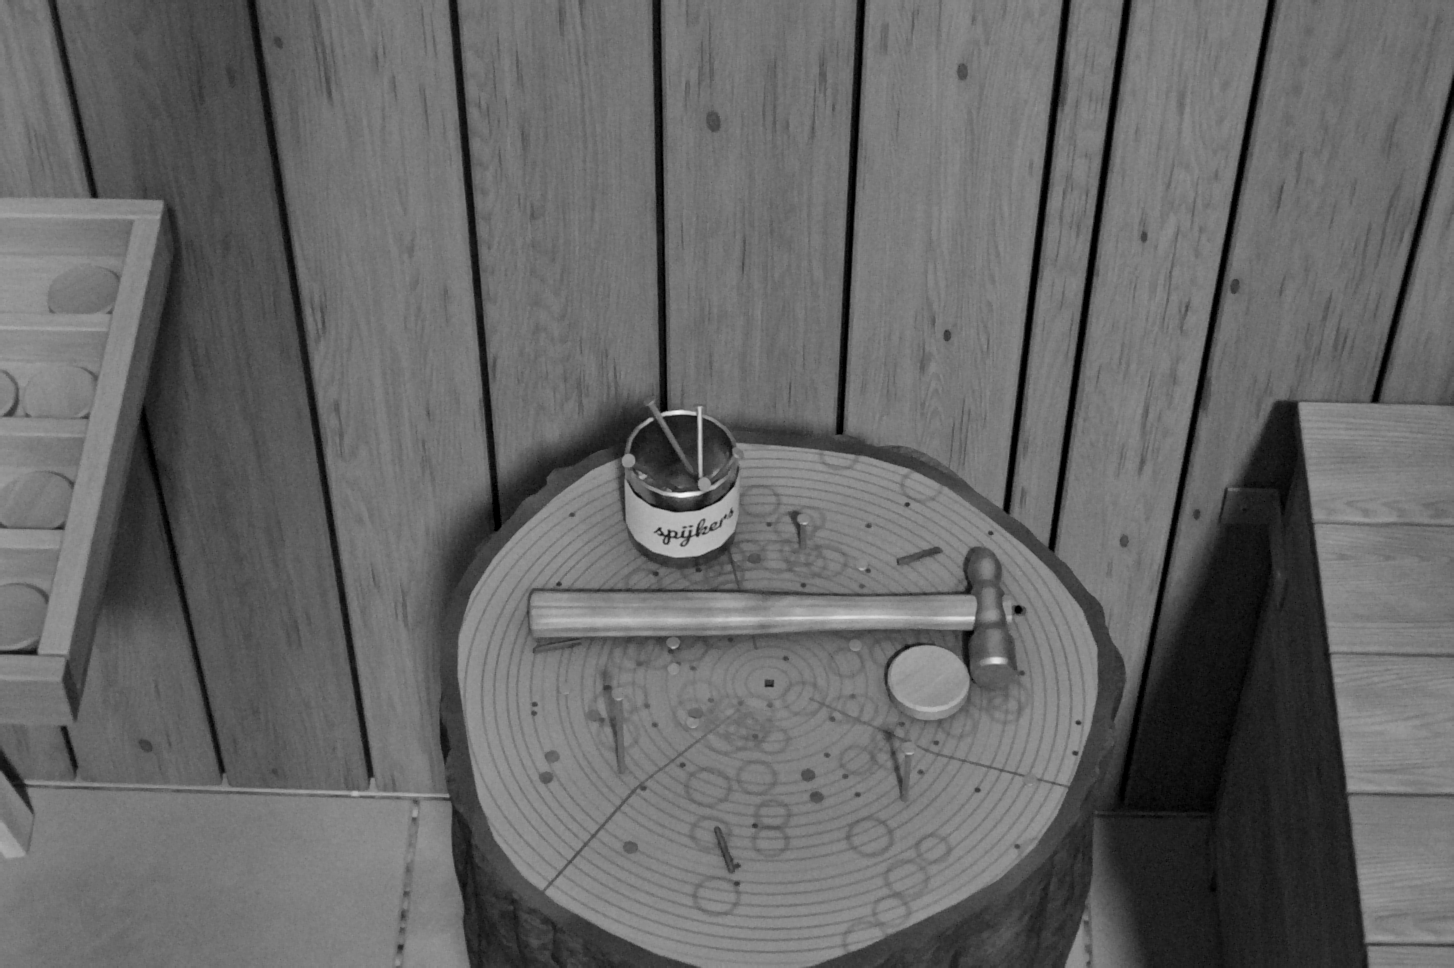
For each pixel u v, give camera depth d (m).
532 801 1.793
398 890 2.568
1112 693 1.846
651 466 1.927
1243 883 2.381
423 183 2.048
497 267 2.111
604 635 1.862
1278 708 2.242
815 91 1.973
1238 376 2.177
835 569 1.910
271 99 1.994
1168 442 2.234
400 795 2.634
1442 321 2.124
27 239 2.015
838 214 2.061
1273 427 2.219
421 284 2.127
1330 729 2.032
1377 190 2.026
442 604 2.417
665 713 1.836
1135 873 2.582
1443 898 1.864
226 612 2.434
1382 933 1.848
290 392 2.221
